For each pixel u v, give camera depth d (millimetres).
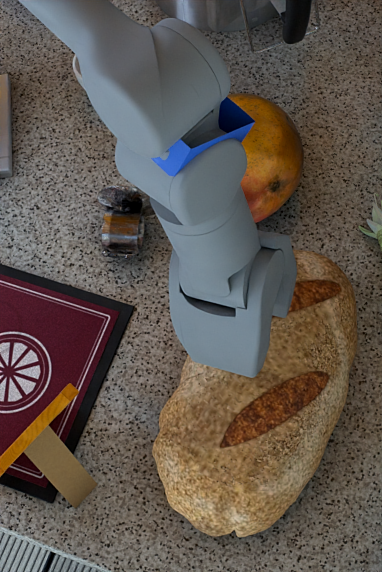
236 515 895
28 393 1016
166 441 920
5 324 1050
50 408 861
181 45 616
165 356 1030
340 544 938
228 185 691
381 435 982
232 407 907
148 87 604
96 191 1118
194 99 621
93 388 1016
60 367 1026
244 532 905
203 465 898
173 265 822
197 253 749
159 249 1083
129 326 1046
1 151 1127
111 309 1051
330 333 944
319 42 1191
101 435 997
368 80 1164
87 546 950
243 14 1080
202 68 618
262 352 842
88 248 1088
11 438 996
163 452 922
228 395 912
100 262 1080
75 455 990
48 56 1204
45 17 640
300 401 911
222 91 636
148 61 608
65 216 1106
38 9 640
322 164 1117
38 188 1124
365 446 978
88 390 1015
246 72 1177
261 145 998
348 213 1089
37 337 1042
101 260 1081
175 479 909
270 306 820
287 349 927
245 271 786
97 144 1145
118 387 1018
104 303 1055
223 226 726
